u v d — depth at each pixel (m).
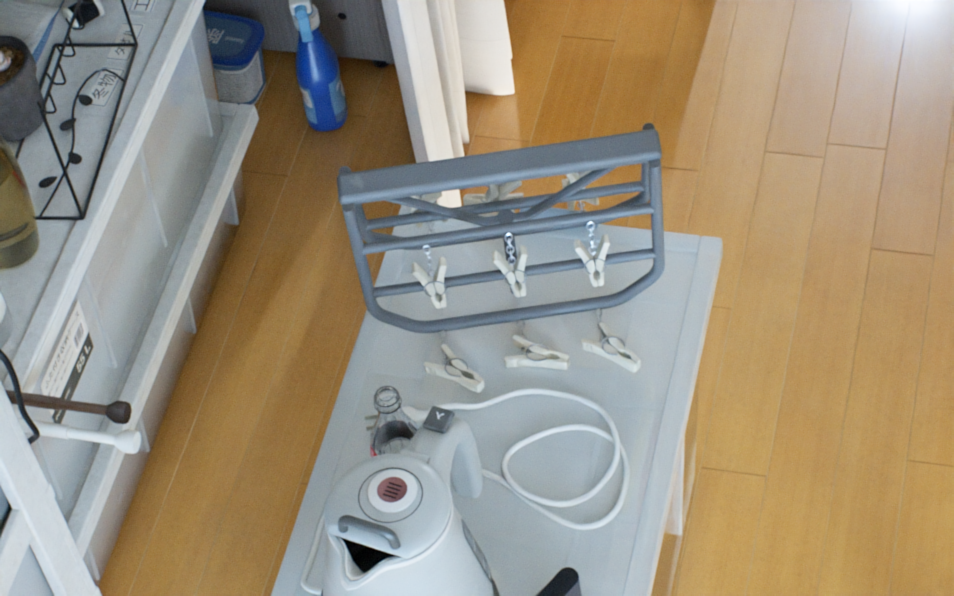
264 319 2.609
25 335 2.107
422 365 2.084
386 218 2.078
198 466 2.481
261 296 2.633
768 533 2.342
